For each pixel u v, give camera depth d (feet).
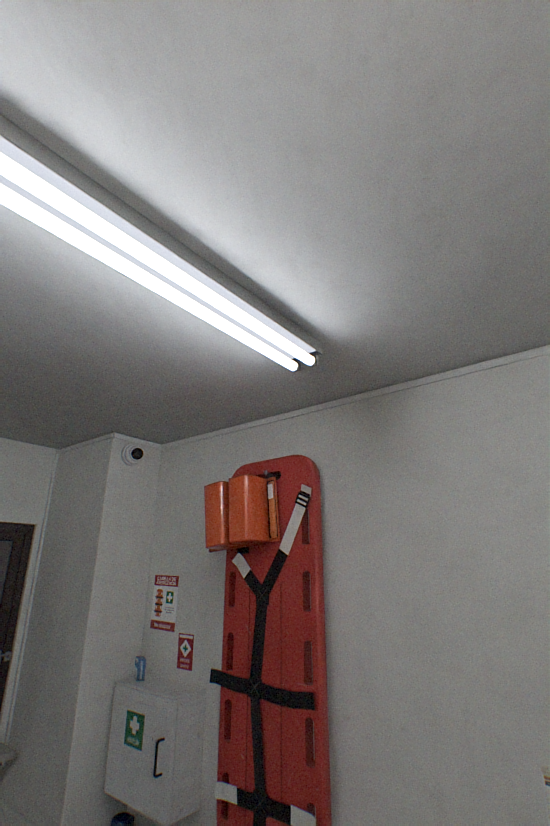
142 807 5.227
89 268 3.275
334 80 1.998
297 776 4.392
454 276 3.338
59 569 7.070
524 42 1.840
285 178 2.509
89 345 4.411
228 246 3.045
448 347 4.406
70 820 5.471
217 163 2.418
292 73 1.970
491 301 3.645
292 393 5.586
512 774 3.584
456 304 3.691
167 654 6.394
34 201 2.503
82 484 7.360
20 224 2.853
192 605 6.355
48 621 6.849
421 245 3.022
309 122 2.190
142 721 5.605
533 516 4.013
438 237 2.947
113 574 6.655
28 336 4.244
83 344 4.392
